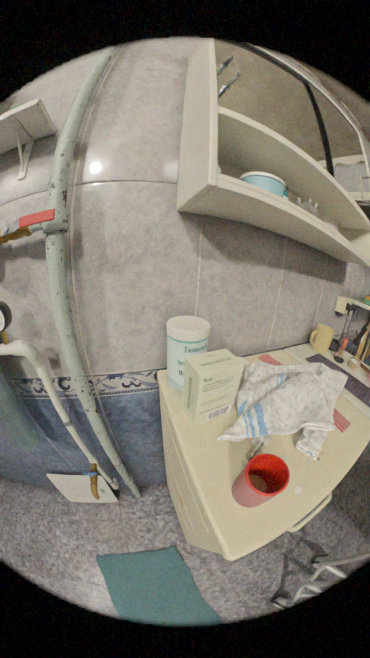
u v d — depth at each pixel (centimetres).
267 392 29.7
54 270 20.8
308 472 16.2
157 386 43.8
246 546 8.5
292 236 35.3
